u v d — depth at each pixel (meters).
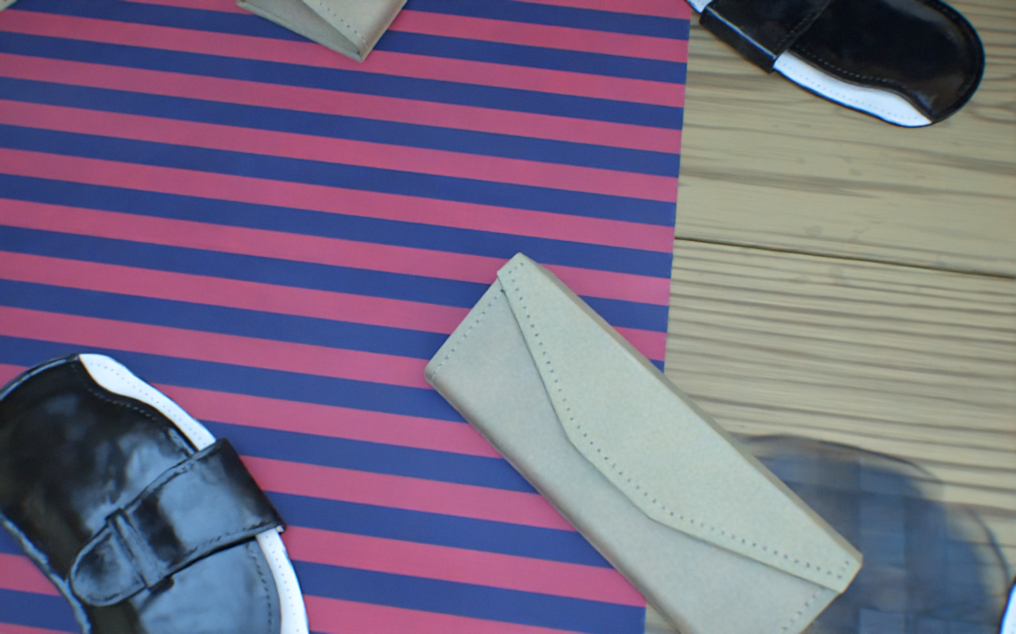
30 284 0.478
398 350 0.466
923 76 0.515
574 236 0.488
